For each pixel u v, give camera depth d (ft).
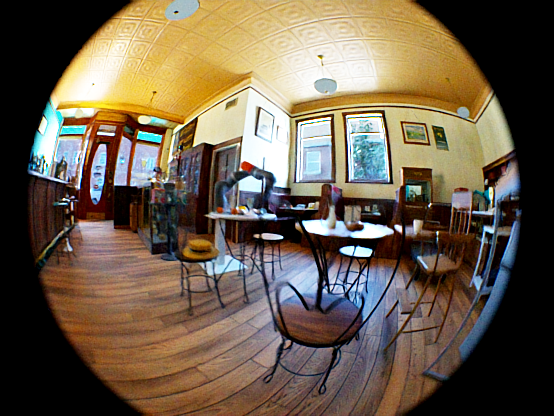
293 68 9.220
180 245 8.696
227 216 4.004
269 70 9.618
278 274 6.282
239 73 9.867
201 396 0.815
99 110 7.582
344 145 12.694
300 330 1.429
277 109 13.618
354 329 1.319
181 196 6.817
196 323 2.848
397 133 9.922
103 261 3.793
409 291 3.804
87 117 6.860
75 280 1.412
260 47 7.075
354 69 7.976
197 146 12.493
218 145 12.103
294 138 15.465
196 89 11.316
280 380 1.523
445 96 4.985
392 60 5.346
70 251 2.400
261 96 11.719
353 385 1.082
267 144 12.777
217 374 1.490
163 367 1.148
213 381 1.285
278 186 13.744
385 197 10.816
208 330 2.711
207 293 4.321
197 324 2.821
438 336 0.972
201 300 3.878
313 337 1.294
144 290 3.436
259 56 8.014
